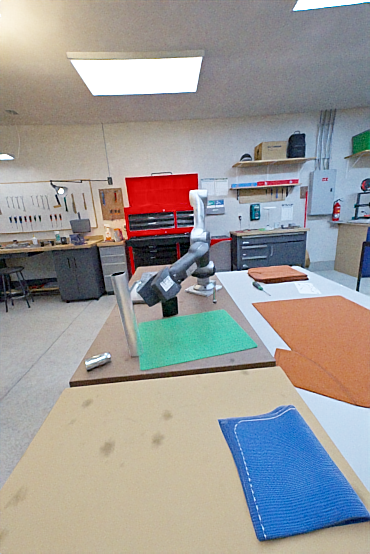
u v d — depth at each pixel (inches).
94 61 80.99
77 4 63.04
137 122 137.44
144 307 38.82
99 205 148.01
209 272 43.09
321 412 21.65
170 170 145.38
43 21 67.76
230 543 11.25
